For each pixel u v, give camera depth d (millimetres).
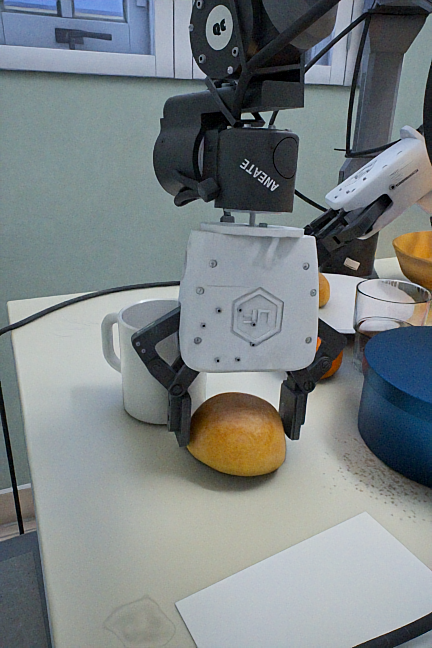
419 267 690
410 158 468
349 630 273
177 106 366
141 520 341
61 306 685
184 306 345
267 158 323
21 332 613
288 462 400
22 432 1211
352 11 1185
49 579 299
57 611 280
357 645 259
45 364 540
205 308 339
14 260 1055
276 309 350
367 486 378
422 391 366
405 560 315
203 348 345
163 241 1160
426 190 478
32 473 384
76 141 1013
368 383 405
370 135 758
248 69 294
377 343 439
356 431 441
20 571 636
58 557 313
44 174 1014
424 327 474
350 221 522
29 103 959
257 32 294
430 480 374
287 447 418
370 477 387
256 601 287
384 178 473
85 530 332
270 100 317
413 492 373
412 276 719
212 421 371
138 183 1089
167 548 321
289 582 298
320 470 393
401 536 335
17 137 972
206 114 356
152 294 747
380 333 459
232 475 385
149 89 1027
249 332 350
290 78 337
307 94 1154
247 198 329
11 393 1164
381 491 373
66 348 576
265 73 307
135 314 463
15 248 1047
